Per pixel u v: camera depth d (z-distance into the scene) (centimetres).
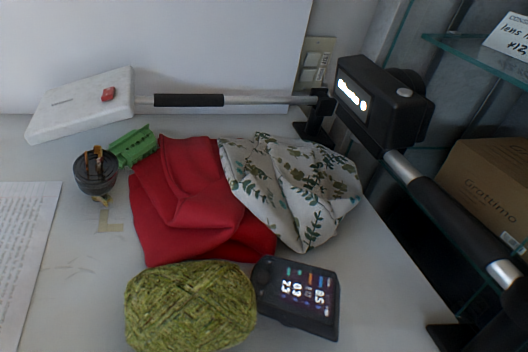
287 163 45.7
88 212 40.0
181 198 36.6
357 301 32.5
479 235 27.5
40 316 30.3
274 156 46.0
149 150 48.2
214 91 56.9
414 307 32.4
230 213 34.8
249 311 27.3
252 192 36.8
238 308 27.1
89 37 51.7
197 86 56.3
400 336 30.2
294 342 29.4
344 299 32.6
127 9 50.2
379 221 40.6
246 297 27.8
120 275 33.6
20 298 31.4
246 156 45.7
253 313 27.6
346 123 42.5
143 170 44.7
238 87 56.9
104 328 29.6
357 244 37.8
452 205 29.9
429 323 31.3
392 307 32.3
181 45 53.1
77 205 40.8
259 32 52.9
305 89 62.5
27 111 56.4
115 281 33.1
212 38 52.9
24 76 53.7
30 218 38.8
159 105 48.6
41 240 36.5
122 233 37.7
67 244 36.3
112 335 29.2
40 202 40.8
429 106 33.3
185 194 39.3
